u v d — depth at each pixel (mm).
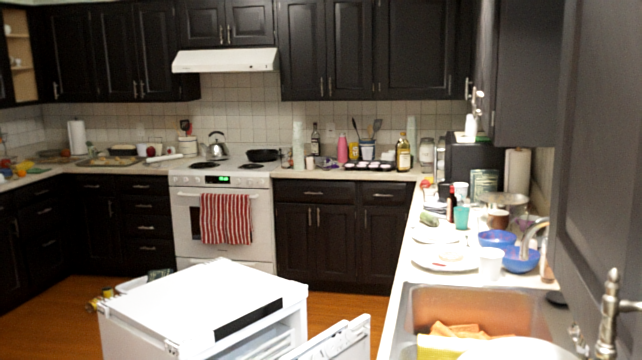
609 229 510
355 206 3732
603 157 536
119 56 4170
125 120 4644
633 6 461
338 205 3739
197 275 2264
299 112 4286
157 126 4590
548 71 1807
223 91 4387
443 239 2300
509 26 1802
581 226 613
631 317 457
